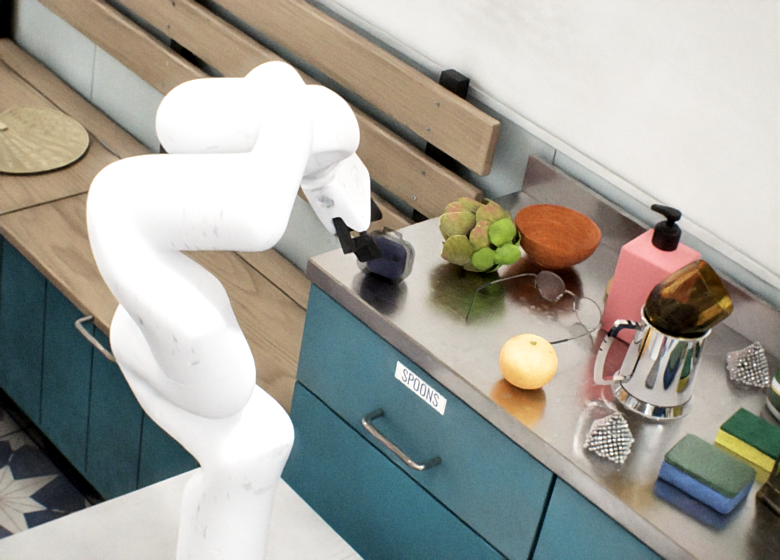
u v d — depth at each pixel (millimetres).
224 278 2652
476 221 1974
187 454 2426
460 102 2245
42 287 2658
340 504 2076
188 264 1349
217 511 1524
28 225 2686
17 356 2809
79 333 2597
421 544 1963
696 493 1686
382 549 2030
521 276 2032
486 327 1914
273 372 2446
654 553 1653
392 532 2003
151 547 1742
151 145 3001
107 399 2582
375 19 2416
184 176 1292
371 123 2406
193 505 1539
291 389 2416
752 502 1702
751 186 1956
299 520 1826
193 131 1375
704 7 1938
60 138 2959
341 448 2040
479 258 1974
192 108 1375
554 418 1776
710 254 2032
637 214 2111
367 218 1836
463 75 2280
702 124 1990
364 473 2015
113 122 3063
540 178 2203
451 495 1890
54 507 2735
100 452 2654
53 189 2804
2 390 2973
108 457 2636
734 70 1929
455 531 1903
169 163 1304
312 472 2106
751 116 1928
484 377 1822
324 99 1575
